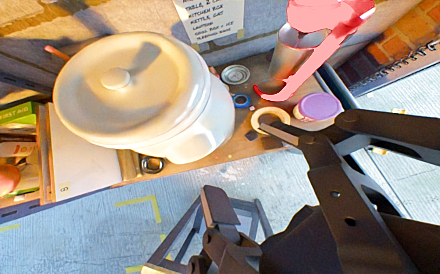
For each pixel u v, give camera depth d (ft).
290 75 1.206
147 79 0.558
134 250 4.170
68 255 4.399
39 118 1.081
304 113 1.270
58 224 4.661
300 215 0.183
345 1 0.589
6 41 0.990
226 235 0.274
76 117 0.541
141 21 1.065
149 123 0.480
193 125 0.677
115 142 0.498
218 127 0.774
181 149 0.715
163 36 0.555
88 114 0.558
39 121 1.074
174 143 0.709
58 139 1.064
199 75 0.510
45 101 1.748
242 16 1.208
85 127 0.515
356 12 0.584
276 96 1.510
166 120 0.477
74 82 0.597
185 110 0.488
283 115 1.465
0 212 0.918
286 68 1.086
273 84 1.638
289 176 4.037
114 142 0.498
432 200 3.487
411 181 3.628
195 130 0.699
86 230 4.492
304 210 0.183
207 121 0.713
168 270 1.457
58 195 0.934
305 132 0.258
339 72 2.813
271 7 1.195
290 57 0.949
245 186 4.138
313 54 0.863
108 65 0.601
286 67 1.072
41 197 0.931
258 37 1.502
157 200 4.394
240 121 1.596
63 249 4.460
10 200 1.778
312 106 1.277
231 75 1.707
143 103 0.536
